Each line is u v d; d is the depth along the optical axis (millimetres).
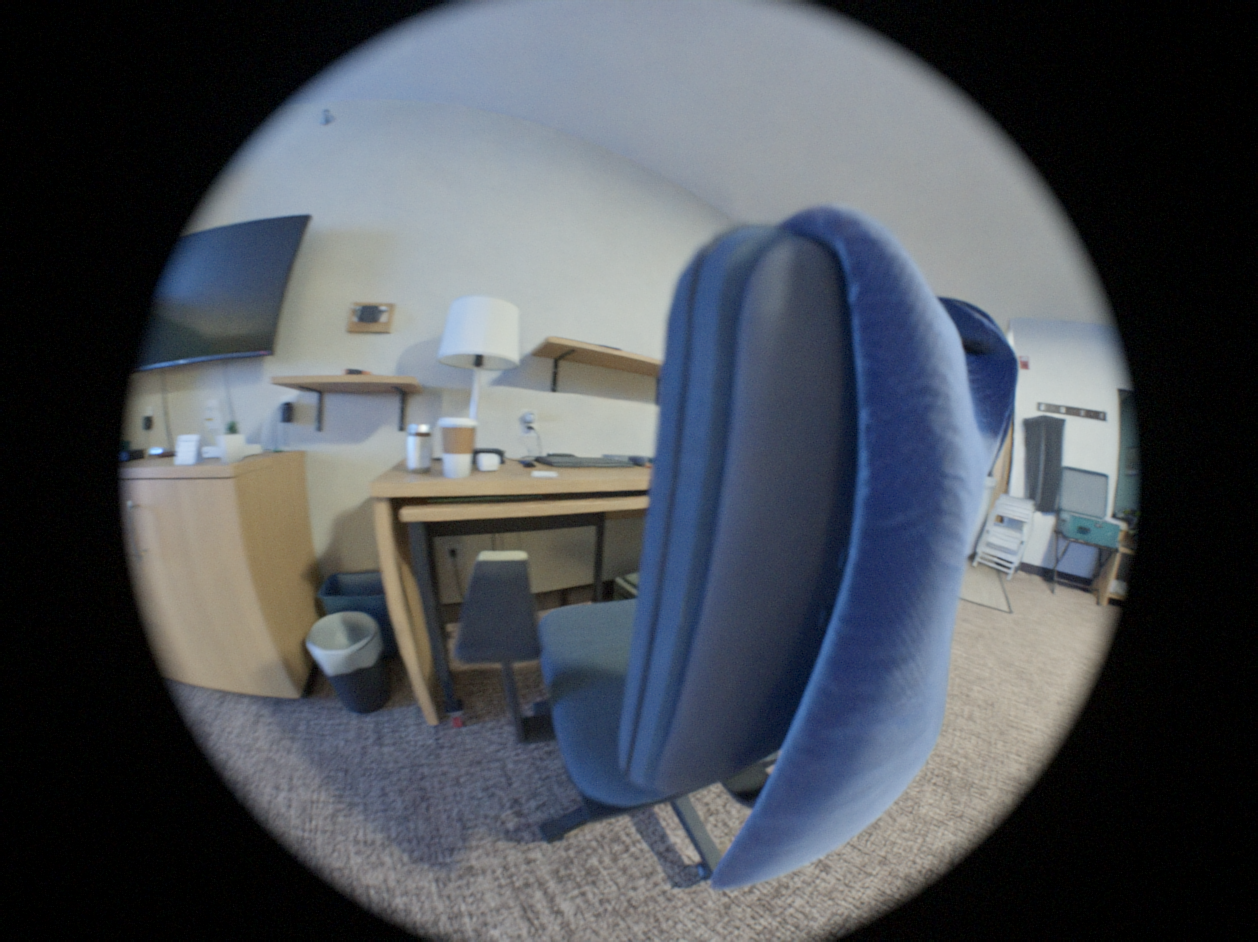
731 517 117
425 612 603
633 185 1301
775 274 102
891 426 102
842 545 147
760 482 115
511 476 740
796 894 183
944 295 1693
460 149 799
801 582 138
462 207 907
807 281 106
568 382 1327
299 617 589
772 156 1051
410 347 947
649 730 151
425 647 806
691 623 137
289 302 613
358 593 879
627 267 1382
